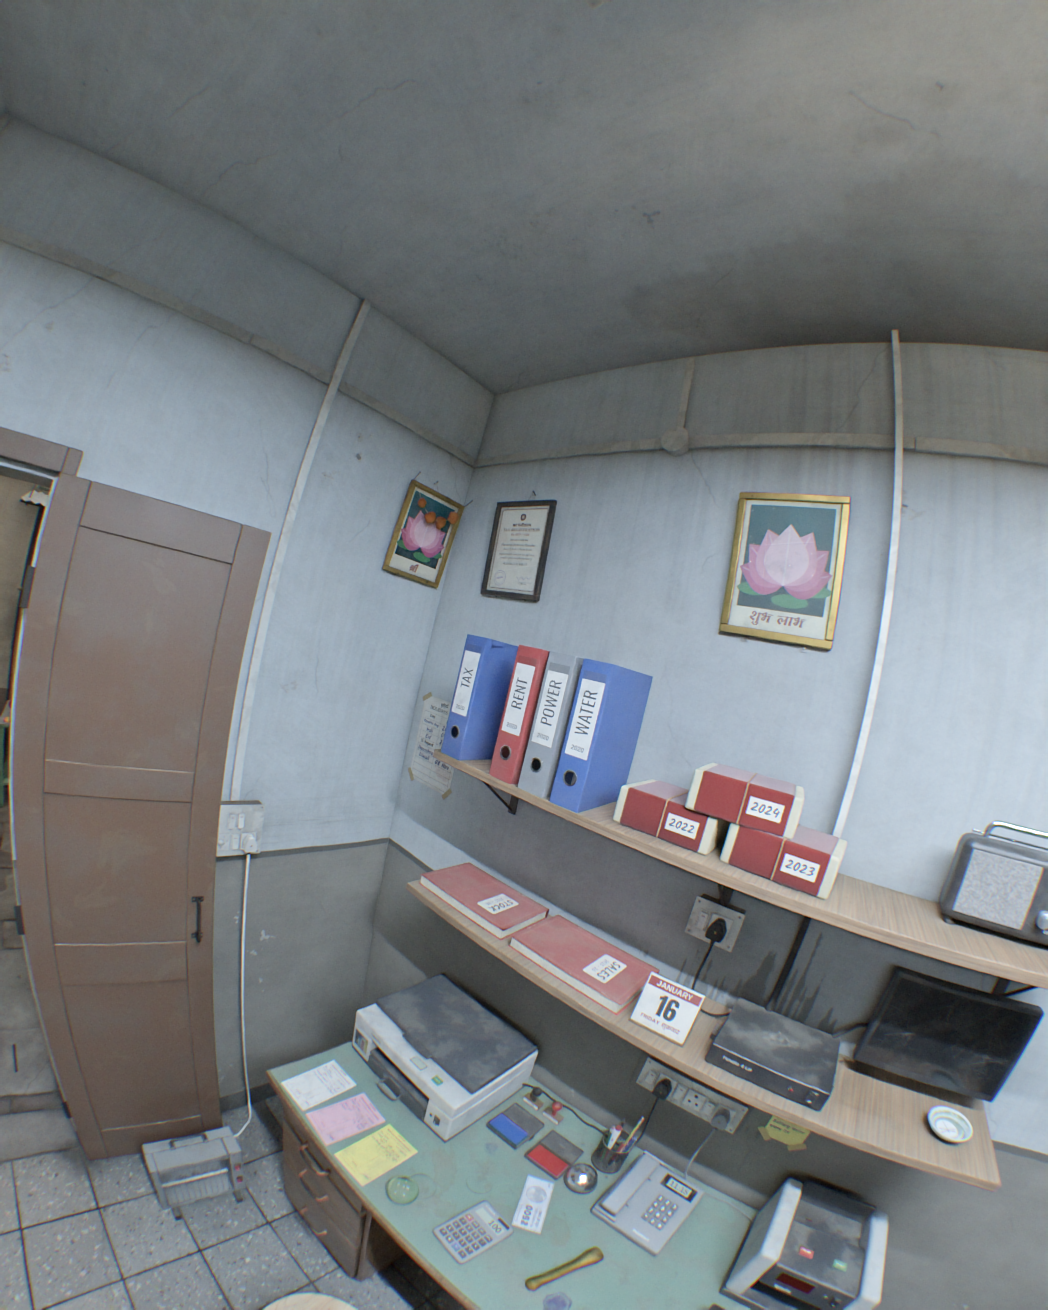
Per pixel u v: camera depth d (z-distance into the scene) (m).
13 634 2.686
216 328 0.895
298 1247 0.757
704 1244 0.576
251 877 1.259
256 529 1.019
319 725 1.378
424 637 1.632
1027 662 0.626
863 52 0.251
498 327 1.230
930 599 0.761
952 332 0.691
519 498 1.487
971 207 0.398
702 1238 0.594
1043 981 0.367
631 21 0.320
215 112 0.481
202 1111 1.013
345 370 1.200
